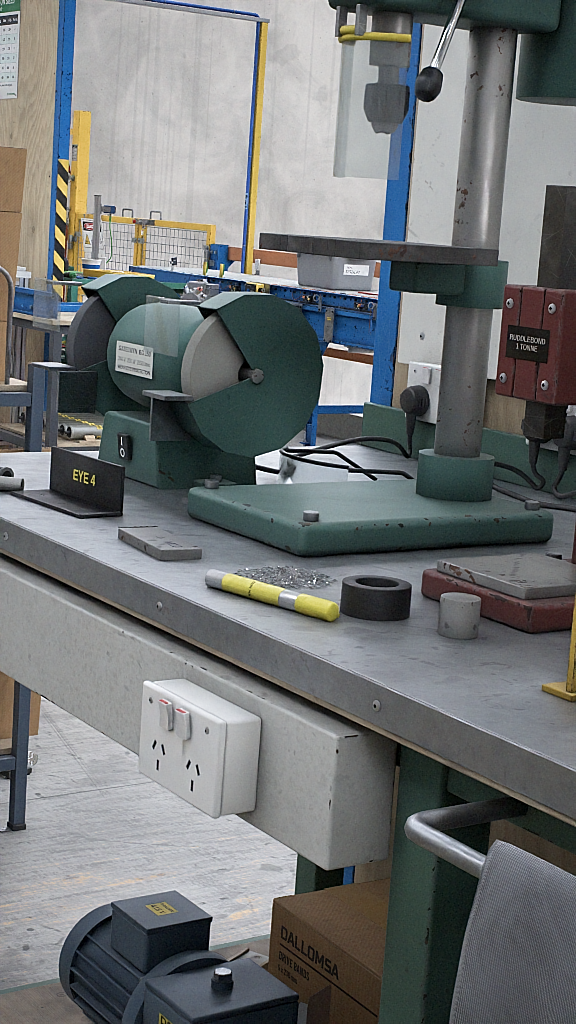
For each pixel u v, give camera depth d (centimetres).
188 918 191.1
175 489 190.1
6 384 318.0
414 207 227.7
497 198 172.1
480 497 176.0
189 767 129.0
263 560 155.0
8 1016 206.7
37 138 698.3
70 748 384.8
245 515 164.1
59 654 155.1
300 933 206.7
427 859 120.1
